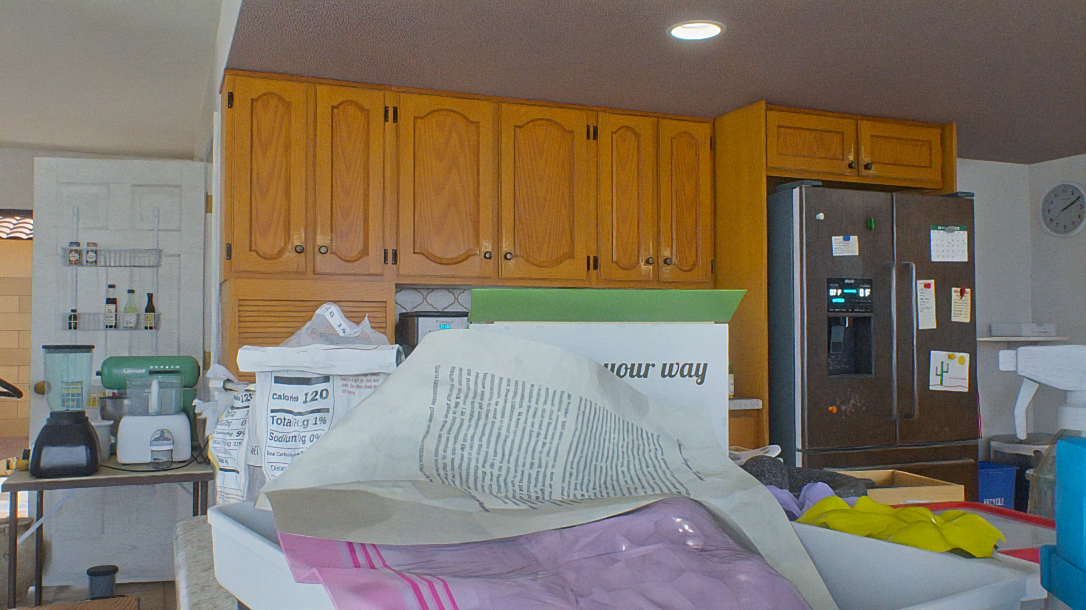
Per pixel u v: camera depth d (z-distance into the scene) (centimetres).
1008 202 519.1
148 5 356.1
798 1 266.8
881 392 375.8
